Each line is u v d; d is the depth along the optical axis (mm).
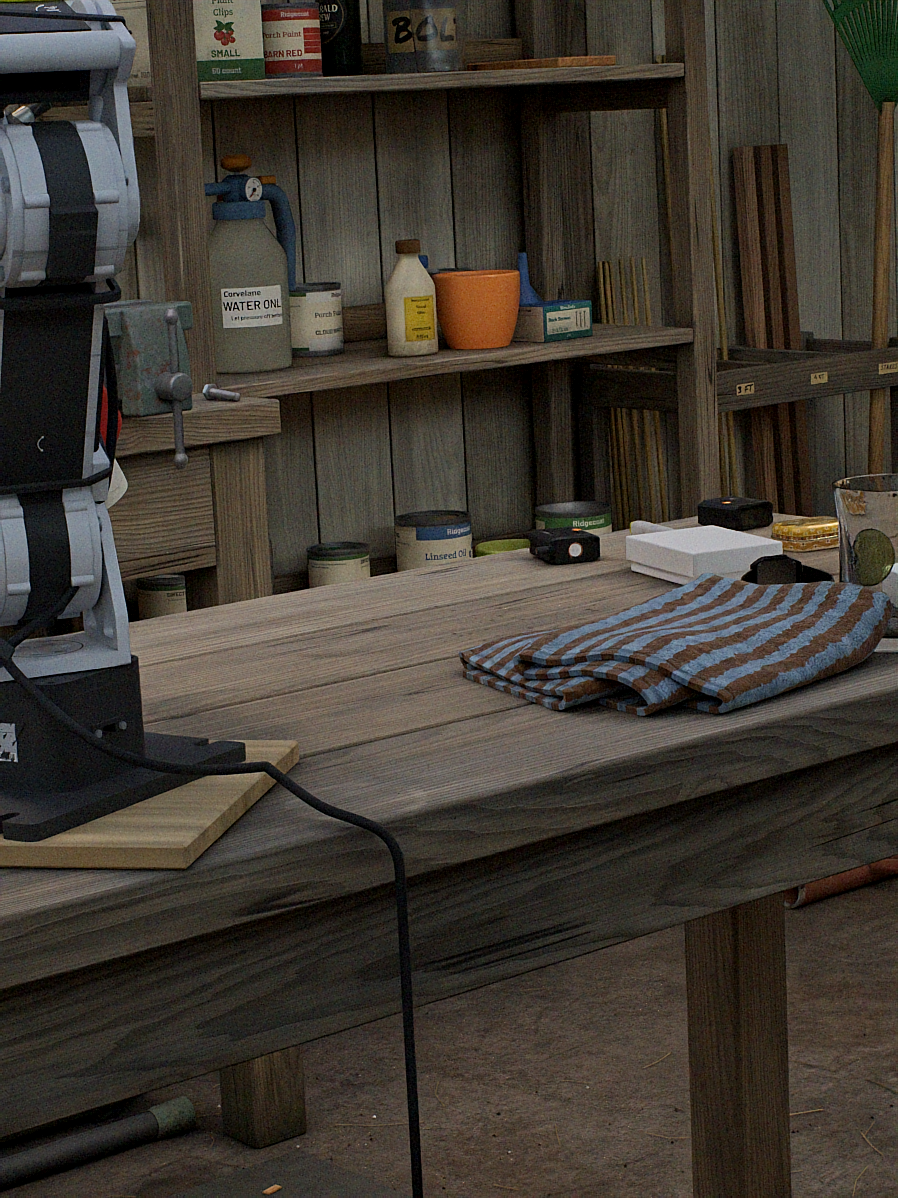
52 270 1260
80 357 1333
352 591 2019
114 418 1396
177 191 3202
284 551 3833
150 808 1361
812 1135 3097
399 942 1357
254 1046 1386
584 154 4110
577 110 3907
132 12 3383
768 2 4325
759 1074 2290
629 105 3820
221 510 3001
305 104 3768
